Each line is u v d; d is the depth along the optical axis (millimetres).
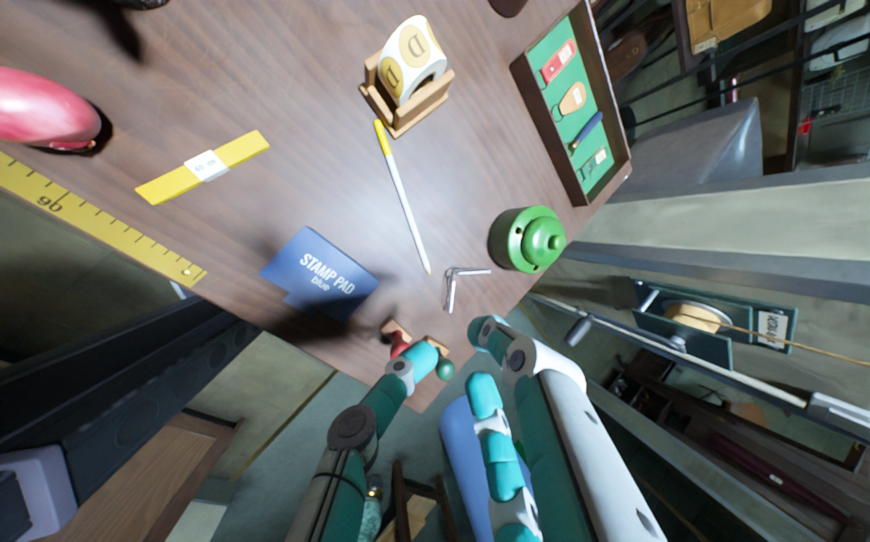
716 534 1540
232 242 199
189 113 171
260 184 197
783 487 1469
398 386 80
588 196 349
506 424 92
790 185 278
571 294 633
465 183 275
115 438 257
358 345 268
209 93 173
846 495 1356
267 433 1113
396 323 264
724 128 925
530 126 294
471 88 252
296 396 1128
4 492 186
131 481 672
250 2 170
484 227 301
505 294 344
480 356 1580
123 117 159
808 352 269
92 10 144
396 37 158
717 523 1564
